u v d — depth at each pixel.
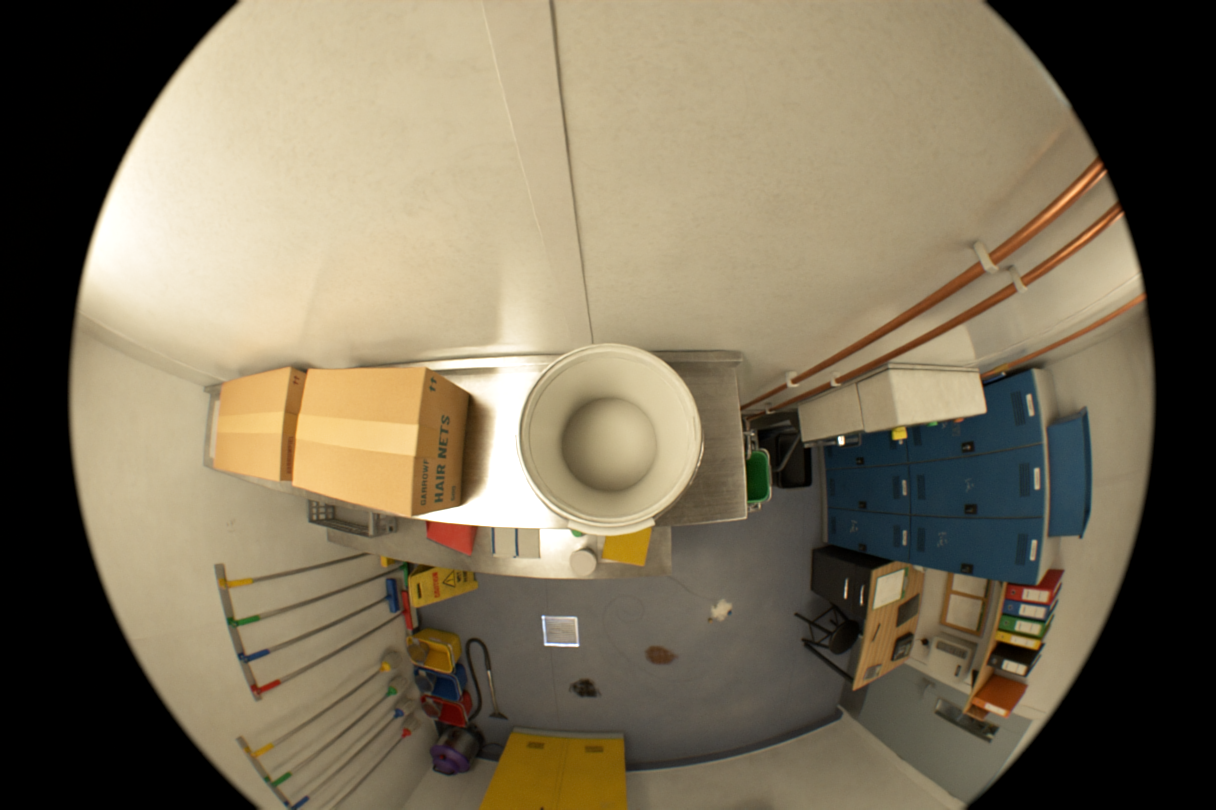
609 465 0.527
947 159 0.106
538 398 0.397
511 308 0.384
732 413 0.557
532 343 0.499
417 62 0.086
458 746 1.256
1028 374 0.497
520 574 1.180
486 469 0.531
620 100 0.135
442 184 0.183
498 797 0.795
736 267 0.306
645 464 0.527
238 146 0.065
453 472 0.491
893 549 1.250
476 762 1.323
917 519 1.113
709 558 2.012
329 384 0.402
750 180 0.191
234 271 0.178
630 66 0.112
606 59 0.107
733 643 1.836
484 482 0.525
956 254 0.203
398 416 0.391
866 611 1.250
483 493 0.520
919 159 0.121
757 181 0.191
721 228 0.249
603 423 0.544
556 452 0.490
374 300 0.321
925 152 0.112
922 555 1.018
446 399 0.470
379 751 0.779
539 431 0.422
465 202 0.206
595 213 0.234
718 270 0.313
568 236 0.258
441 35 0.075
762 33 0.079
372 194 0.172
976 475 0.768
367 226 0.204
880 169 0.147
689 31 0.087
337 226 0.191
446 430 0.469
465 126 0.140
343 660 0.966
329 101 0.083
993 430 0.692
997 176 0.085
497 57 0.097
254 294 0.232
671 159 0.180
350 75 0.074
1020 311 0.252
